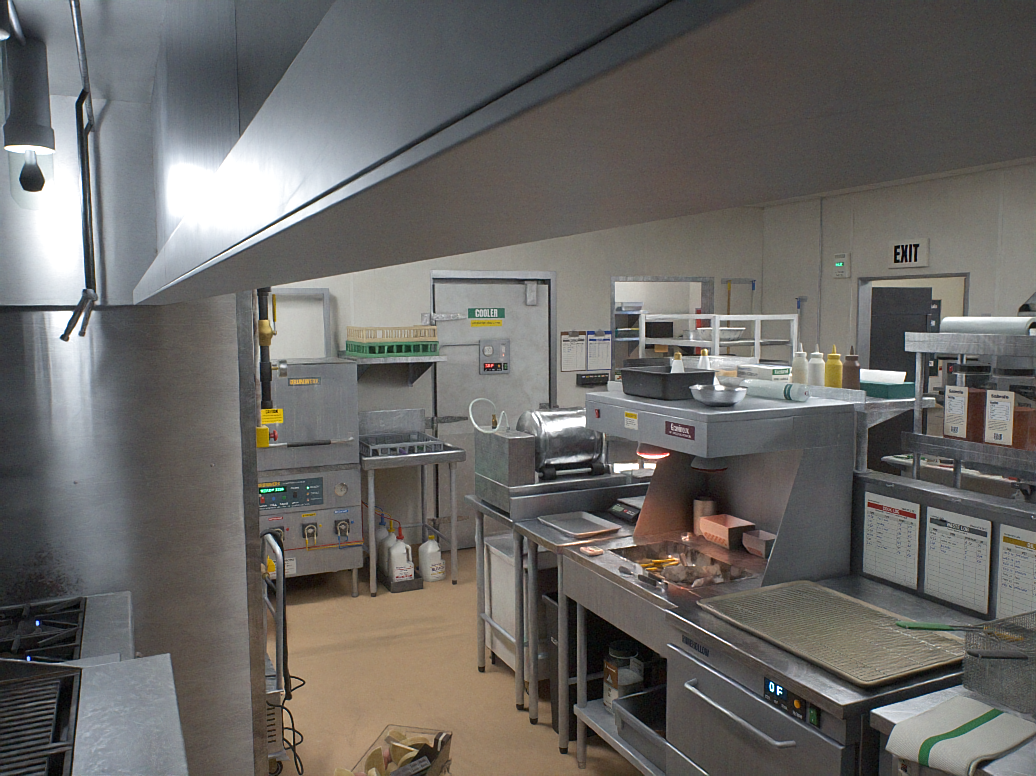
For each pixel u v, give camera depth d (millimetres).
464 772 3368
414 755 2921
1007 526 2429
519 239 296
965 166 149
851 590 2756
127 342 2781
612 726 3209
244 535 2990
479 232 268
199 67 1262
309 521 5240
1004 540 2440
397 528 6107
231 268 479
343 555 5349
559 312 6650
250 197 318
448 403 6322
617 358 10535
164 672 1817
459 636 4772
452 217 224
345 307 5937
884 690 2036
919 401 2887
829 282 6763
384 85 158
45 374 2690
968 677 2055
